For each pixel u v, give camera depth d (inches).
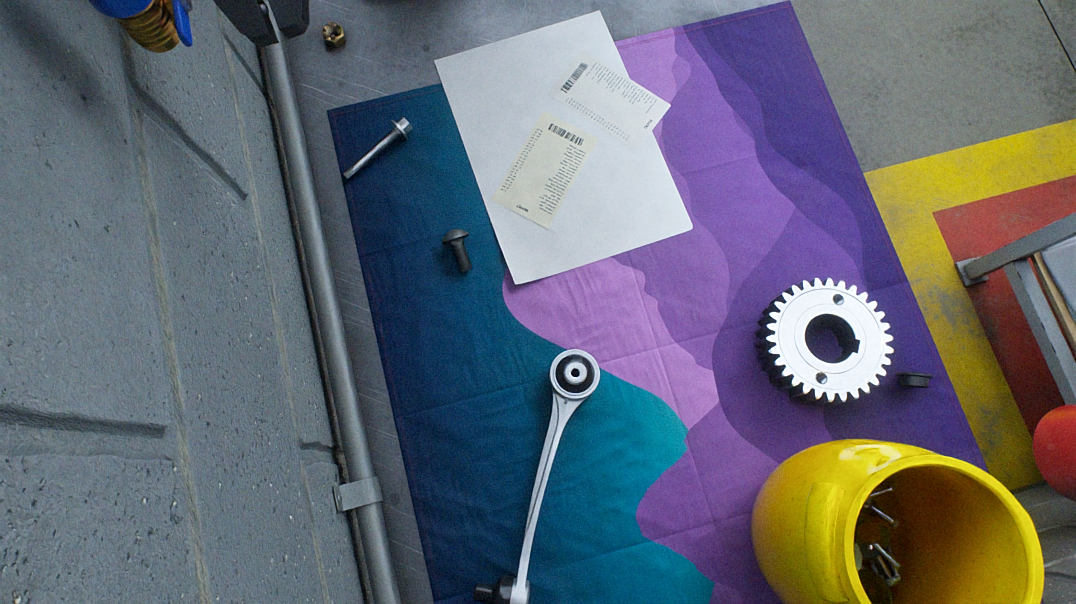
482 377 29.26
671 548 27.55
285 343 23.24
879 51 77.71
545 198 31.21
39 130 12.06
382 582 24.30
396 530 27.78
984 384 68.43
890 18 78.76
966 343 69.45
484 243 30.74
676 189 31.33
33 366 10.32
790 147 31.85
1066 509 54.99
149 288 14.62
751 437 28.62
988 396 68.14
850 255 30.56
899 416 28.81
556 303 30.05
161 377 14.14
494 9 33.75
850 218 30.98
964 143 74.89
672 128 32.11
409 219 31.03
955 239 72.17
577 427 28.74
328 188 31.44
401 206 31.18
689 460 28.40
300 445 22.39
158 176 16.53
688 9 33.72
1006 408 67.85
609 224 30.92
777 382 29.18
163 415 13.83
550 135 31.98
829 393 27.47
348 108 32.41
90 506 10.83
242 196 23.10
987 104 76.04
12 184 10.93
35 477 9.78
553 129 32.06
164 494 13.10
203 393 15.91
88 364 11.72
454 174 31.56
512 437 28.64
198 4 23.35
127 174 14.95
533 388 29.14
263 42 16.22
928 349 29.51
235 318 19.21
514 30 33.45
